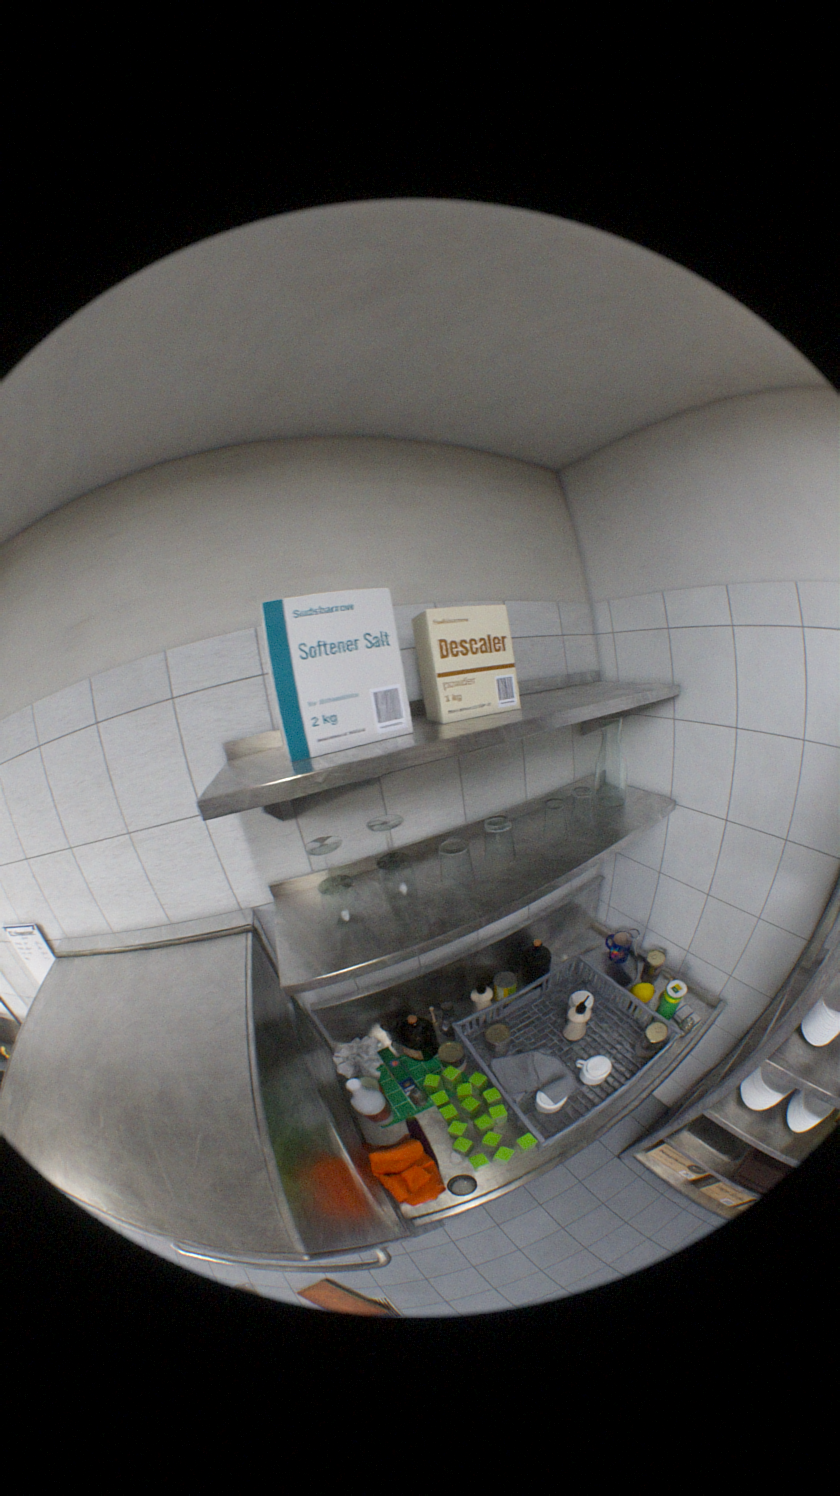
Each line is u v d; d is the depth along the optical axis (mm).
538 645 877
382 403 476
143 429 291
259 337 192
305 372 325
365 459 621
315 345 254
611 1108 448
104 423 202
